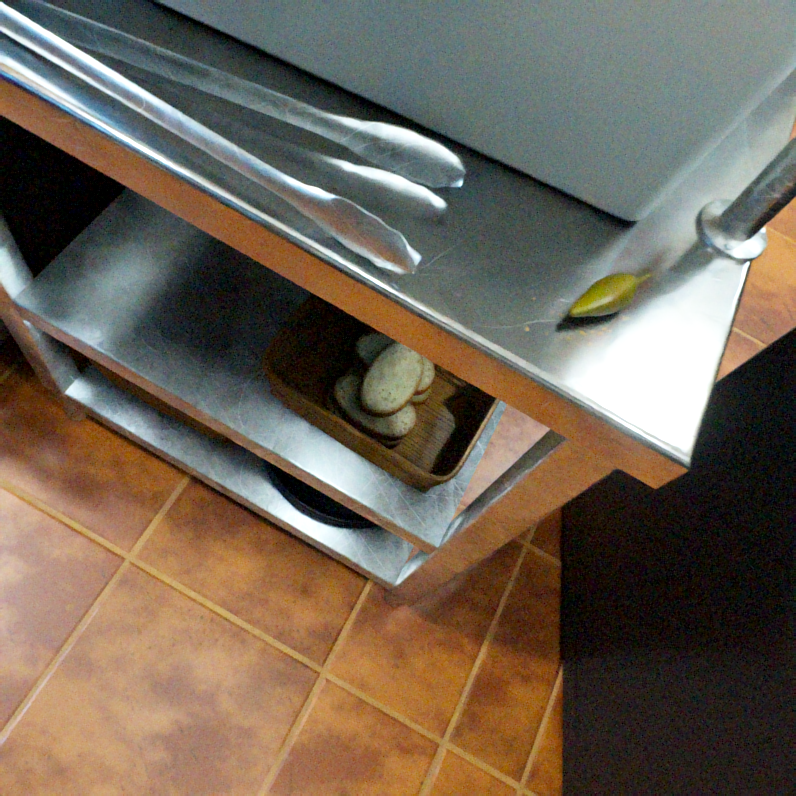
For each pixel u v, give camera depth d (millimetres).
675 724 735
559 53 338
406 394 720
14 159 771
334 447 745
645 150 367
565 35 328
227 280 803
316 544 955
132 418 955
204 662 955
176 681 938
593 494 1042
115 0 406
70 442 1041
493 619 1069
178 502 1038
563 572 1125
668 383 376
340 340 794
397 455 676
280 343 714
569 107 362
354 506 742
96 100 373
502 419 1220
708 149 355
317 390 761
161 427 958
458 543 675
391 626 1030
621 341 381
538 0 319
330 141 396
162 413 967
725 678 672
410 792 943
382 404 709
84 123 369
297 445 737
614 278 377
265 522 1054
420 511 736
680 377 379
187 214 392
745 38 298
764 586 643
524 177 418
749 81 314
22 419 1040
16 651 912
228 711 936
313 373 769
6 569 950
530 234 400
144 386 754
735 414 737
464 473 765
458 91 380
